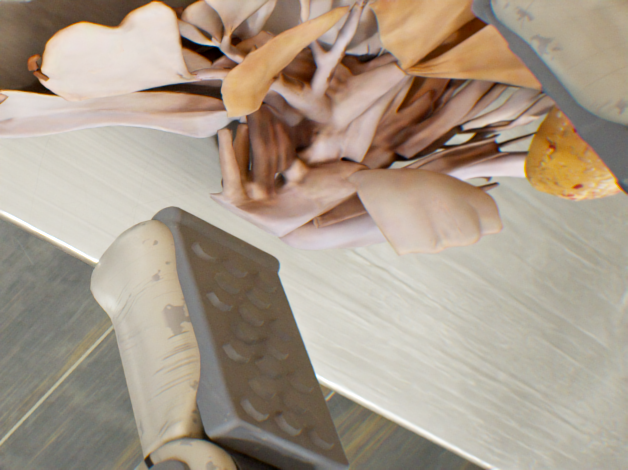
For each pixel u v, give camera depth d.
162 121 0.309
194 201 0.331
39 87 0.301
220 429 0.154
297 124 0.309
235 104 0.278
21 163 0.307
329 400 1.827
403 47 0.297
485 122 0.332
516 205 0.375
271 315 0.175
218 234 0.180
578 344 0.409
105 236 0.324
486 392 0.401
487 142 0.334
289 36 0.272
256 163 0.306
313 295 0.359
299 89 0.298
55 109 0.301
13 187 0.309
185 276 0.170
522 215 0.378
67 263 1.568
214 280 0.172
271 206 0.308
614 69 0.145
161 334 0.166
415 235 0.289
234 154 0.304
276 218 0.306
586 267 0.397
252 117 0.304
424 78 0.326
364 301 0.367
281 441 0.156
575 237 0.390
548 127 0.288
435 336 0.383
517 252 0.383
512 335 0.396
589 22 0.151
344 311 0.365
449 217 0.290
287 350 0.169
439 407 0.396
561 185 0.300
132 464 1.732
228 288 0.172
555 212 0.383
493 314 0.389
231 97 0.276
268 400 0.160
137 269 0.174
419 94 0.326
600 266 0.399
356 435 1.875
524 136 0.338
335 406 1.836
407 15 0.285
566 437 0.425
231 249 0.181
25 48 0.296
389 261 0.365
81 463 1.697
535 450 0.421
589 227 0.391
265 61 0.275
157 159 0.322
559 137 0.287
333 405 1.834
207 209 0.333
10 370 1.596
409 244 0.289
